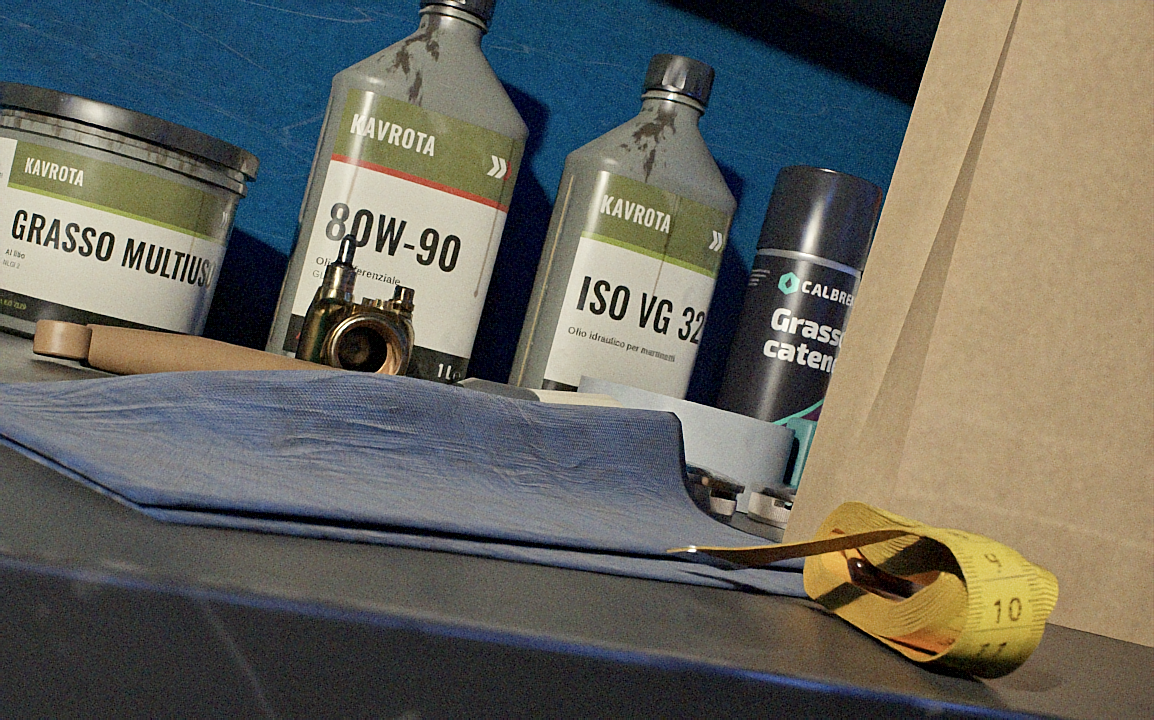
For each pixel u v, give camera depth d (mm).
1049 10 477
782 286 828
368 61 708
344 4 812
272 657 205
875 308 524
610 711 232
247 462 320
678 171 775
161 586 197
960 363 478
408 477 370
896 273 519
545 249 784
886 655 304
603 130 896
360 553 258
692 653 242
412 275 714
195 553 217
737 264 954
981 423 481
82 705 194
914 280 510
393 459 380
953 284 477
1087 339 485
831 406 532
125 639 195
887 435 488
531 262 887
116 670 195
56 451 259
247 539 241
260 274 813
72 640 192
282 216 814
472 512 335
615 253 762
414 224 711
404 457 385
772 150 953
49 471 260
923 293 495
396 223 708
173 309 626
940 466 479
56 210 598
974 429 481
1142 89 479
